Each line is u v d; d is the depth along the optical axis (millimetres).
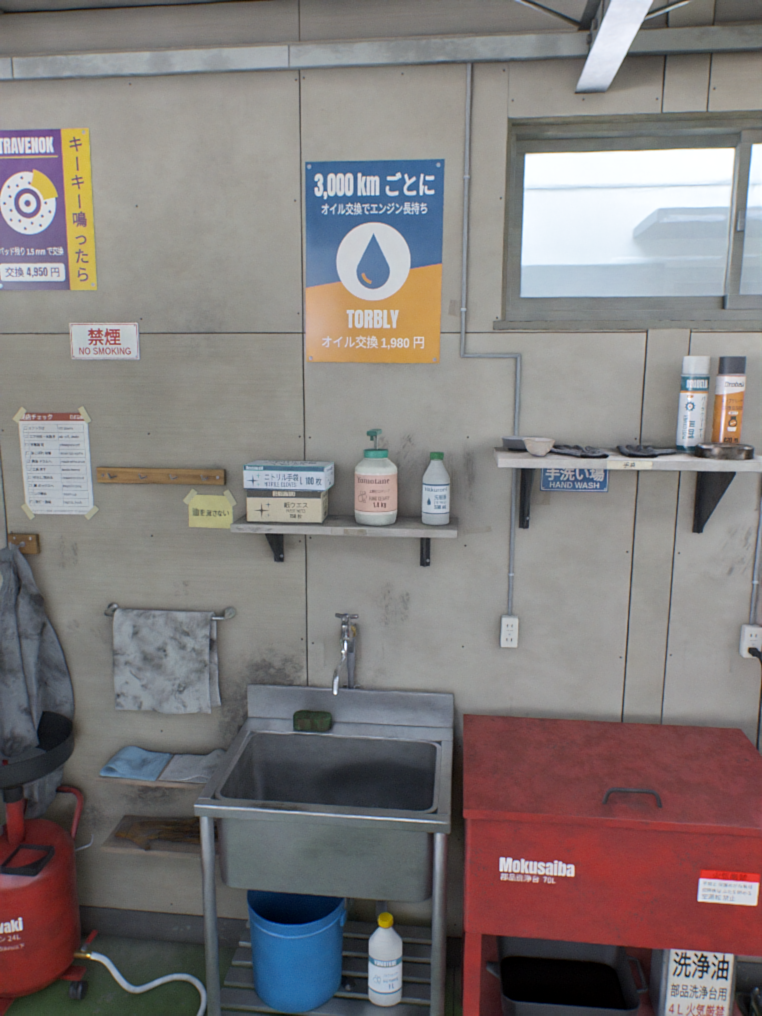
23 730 2231
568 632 2162
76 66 2007
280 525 2024
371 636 2231
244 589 2250
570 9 1889
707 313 2000
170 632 2204
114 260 2122
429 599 2191
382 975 1961
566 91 1917
